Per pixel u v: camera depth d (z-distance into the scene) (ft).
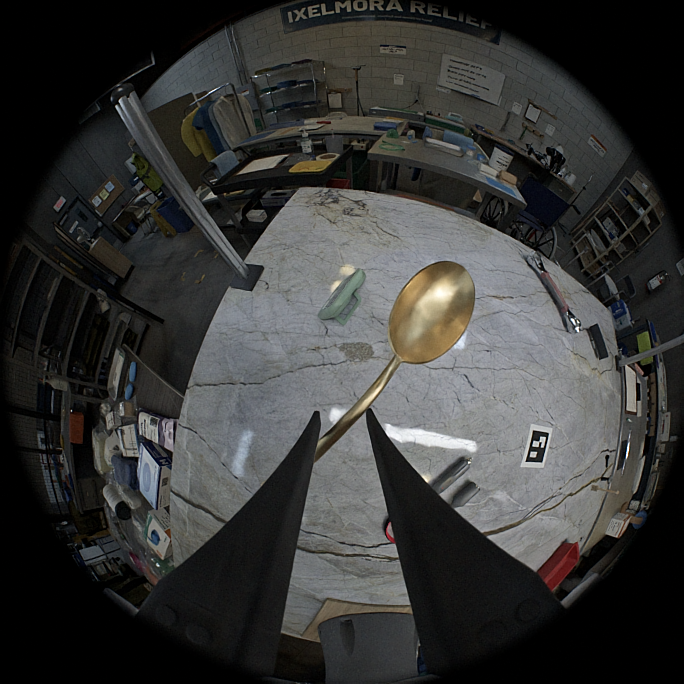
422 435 0.839
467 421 0.839
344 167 5.383
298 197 1.445
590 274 4.249
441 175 3.245
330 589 0.525
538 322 0.975
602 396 0.705
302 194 1.459
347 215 1.311
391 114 4.414
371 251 1.180
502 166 1.925
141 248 6.584
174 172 0.366
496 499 0.665
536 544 0.422
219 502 0.737
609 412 0.629
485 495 0.687
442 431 0.836
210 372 0.986
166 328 4.545
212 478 0.787
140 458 1.035
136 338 4.090
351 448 0.841
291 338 1.023
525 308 1.012
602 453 0.519
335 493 0.770
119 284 5.886
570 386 0.805
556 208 2.186
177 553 0.512
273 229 1.313
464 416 0.848
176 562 0.461
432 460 0.794
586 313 0.968
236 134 3.233
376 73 2.915
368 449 0.835
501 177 1.892
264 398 0.931
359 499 0.754
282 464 0.183
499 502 0.653
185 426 0.884
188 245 5.716
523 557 0.404
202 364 1.003
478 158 2.157
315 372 0.962
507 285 1.072
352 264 1.152
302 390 0.937
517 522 0.565
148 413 1.295
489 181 1.842
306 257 1.191
